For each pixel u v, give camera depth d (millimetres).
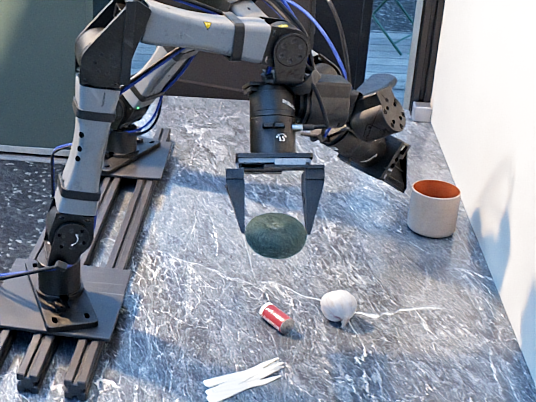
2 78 3809
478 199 1546
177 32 1170
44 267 1282
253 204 1682
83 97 1193
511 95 1385
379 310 1342
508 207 1356
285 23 1212
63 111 3795
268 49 1191
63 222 1262
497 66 1482
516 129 1343
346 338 1279
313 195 1187
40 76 3762
